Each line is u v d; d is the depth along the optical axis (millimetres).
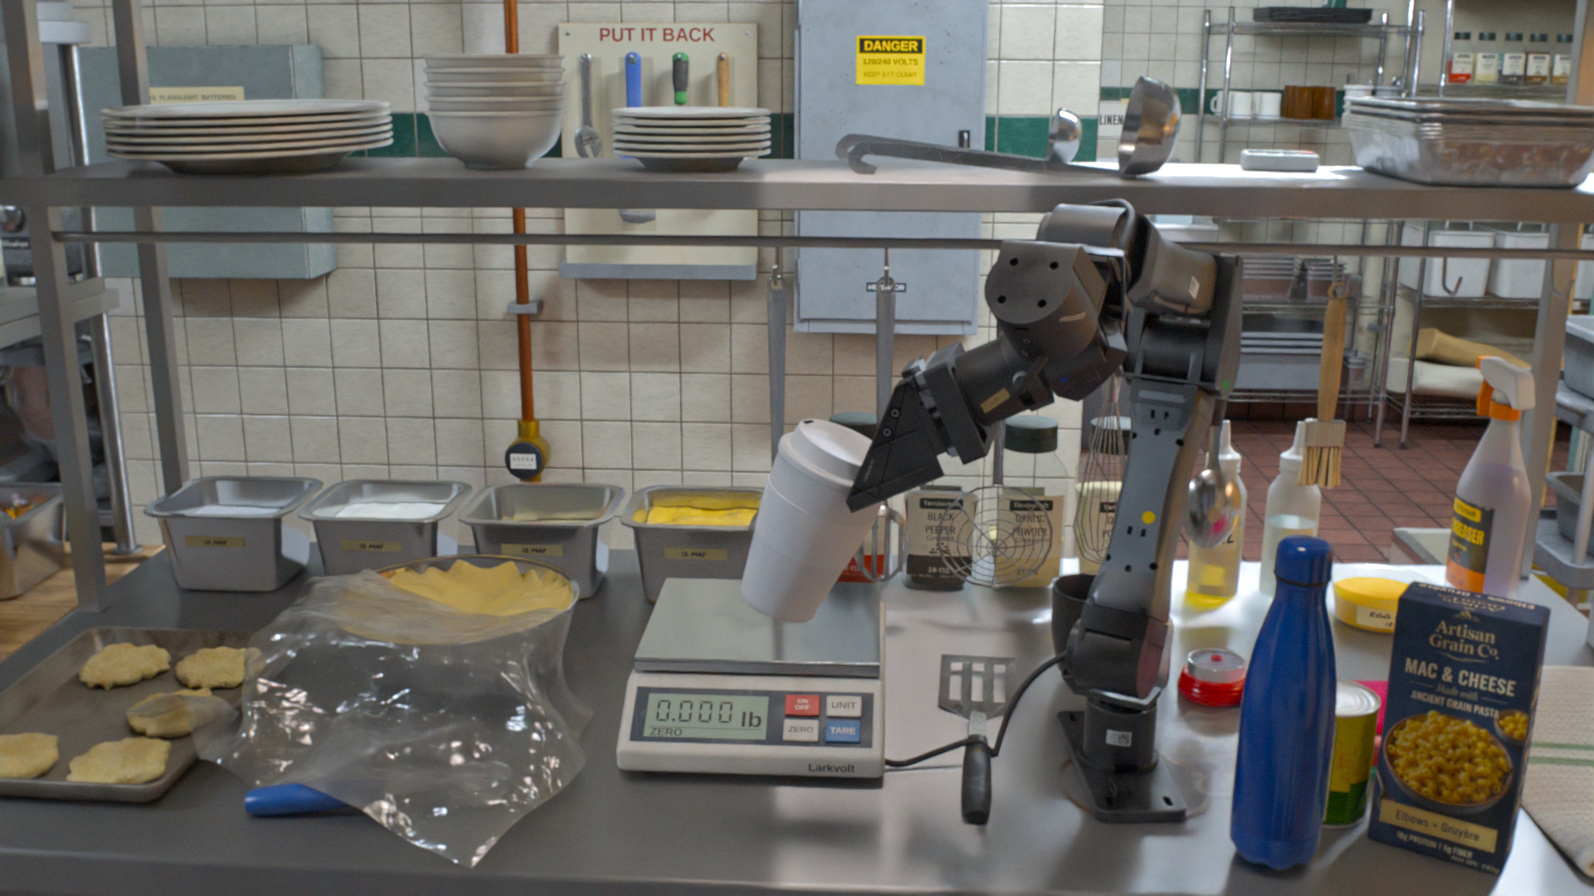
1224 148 5467
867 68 2739
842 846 1127
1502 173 1374
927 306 2855
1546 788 1201
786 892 1074
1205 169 1567
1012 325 925
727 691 1258
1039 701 1383
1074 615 1371
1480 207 1361
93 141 2795
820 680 1267
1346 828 1152
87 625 1546
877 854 1115
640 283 2984
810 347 3001
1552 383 1647
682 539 1587
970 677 1407
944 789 1215
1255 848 1081
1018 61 2827
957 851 1120
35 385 3397
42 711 1335
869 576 1510
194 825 1145
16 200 1433
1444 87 5351
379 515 1666
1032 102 2846
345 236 1459
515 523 1579
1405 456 5632
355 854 1108
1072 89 2835
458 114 1456
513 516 1725
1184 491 1209
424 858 1104
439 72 1456
